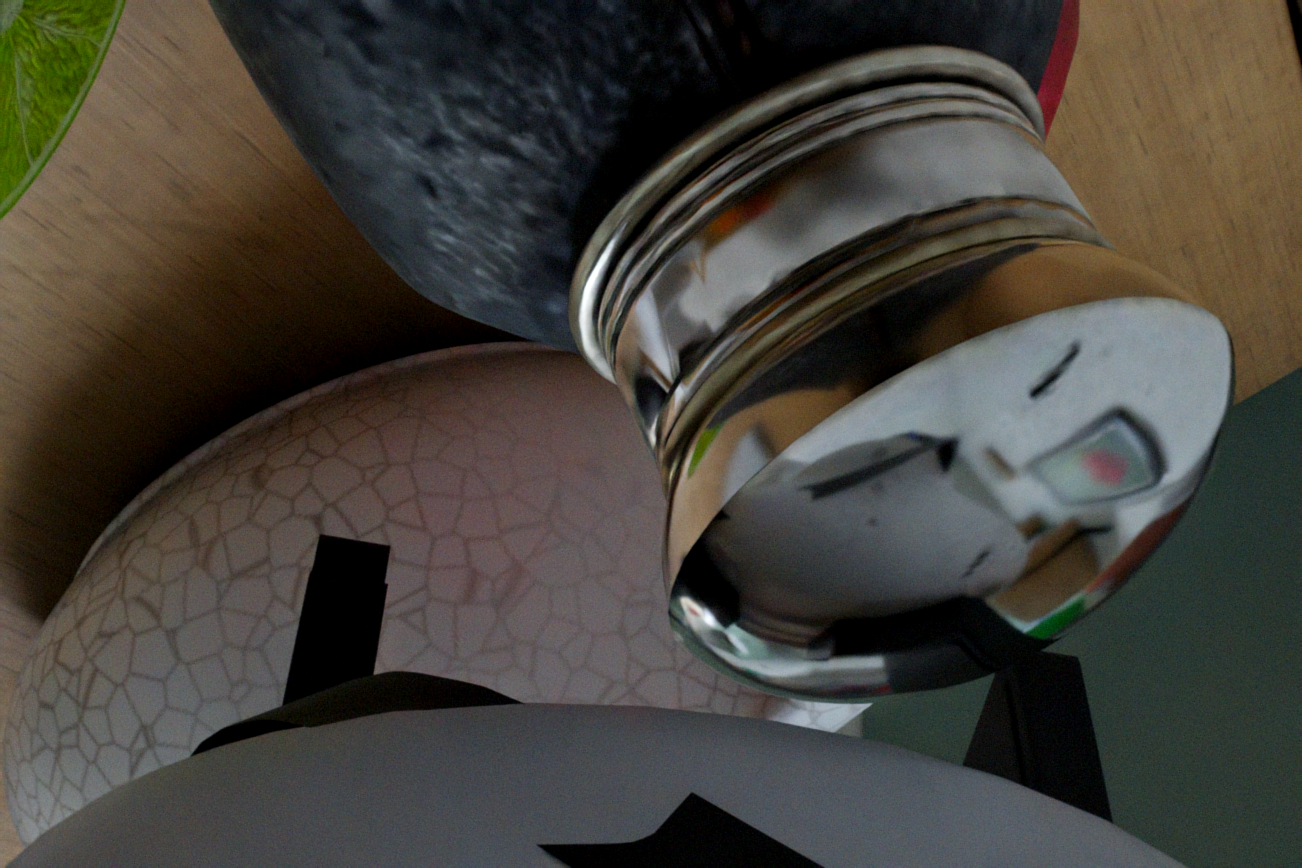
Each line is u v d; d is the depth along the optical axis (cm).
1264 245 42.4
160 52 26.6
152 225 29.1
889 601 10.9
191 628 29.7
